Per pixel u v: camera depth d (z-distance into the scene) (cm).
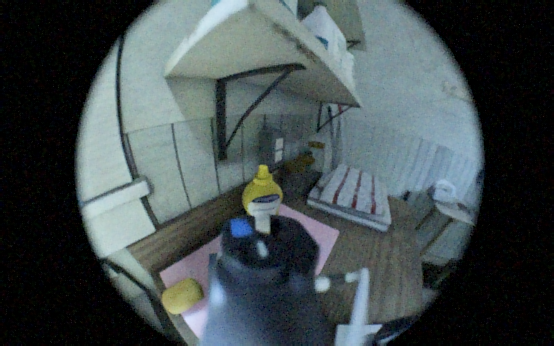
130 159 14.8
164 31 11.5
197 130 24.5
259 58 13.0
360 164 112.6
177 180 23.4
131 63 10.0
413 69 60.9
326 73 16.7
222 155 30.7
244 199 28.9
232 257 6.2
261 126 39.4
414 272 19.5
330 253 29.8
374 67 80.0
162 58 13.8
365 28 69.2
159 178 20.0
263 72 18.2
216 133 28.4
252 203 28.8
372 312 14.5
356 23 32.9
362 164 111.5
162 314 14.2
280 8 5.6
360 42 46.4
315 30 22.9
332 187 43.6
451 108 49.7
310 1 26.5
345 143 116.2
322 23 21.3
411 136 79.1
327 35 22.4
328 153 112.0
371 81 85.9
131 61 9.9
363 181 49.3
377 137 97.4
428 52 46.4
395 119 83.9
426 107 64.5
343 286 21.4
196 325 11.6
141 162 16.6
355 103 48.7
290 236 9.2
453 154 56.8
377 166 103.5
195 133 24.3
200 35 6.7
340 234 35.5
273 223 14.2
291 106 48.7
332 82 21.6
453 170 58.6
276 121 44.3
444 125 57.8
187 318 12.2
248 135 36.4
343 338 10.6
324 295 20.0
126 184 13.6
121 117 11.9
